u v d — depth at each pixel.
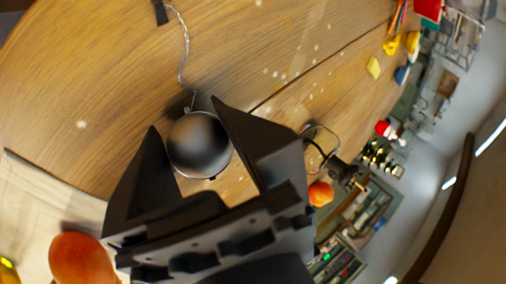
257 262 0.055
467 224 1.167
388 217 3.170
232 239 0.051
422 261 1.539
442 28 0.971
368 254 2.836
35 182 0.062
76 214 0.102
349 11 0.182
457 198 1.818
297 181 0.078
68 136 0.078
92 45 0.066
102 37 0.067
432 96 3.075
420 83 2.822
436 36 1.893
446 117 2.932
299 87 0.208
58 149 0.075
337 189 1.940
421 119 3.722
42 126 0.060
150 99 0.110
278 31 0.143
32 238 0.061
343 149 0.548
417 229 2.709
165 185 0.098
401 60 0.519
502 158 0.901
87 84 0.075
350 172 0.215
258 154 0.064
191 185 0.188
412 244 2.516
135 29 0.078
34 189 0.062
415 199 3.143
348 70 0.266
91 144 0.094
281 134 0.069
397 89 0.757
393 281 1.244
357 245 2.665
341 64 0.241
